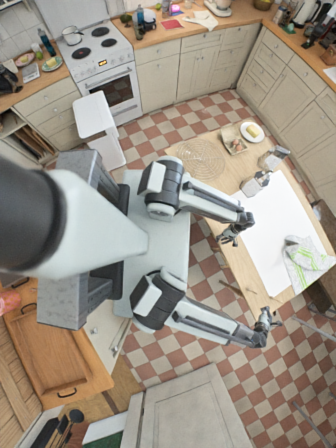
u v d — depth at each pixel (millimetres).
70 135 1619
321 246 890
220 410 934
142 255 564
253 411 1333
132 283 549
